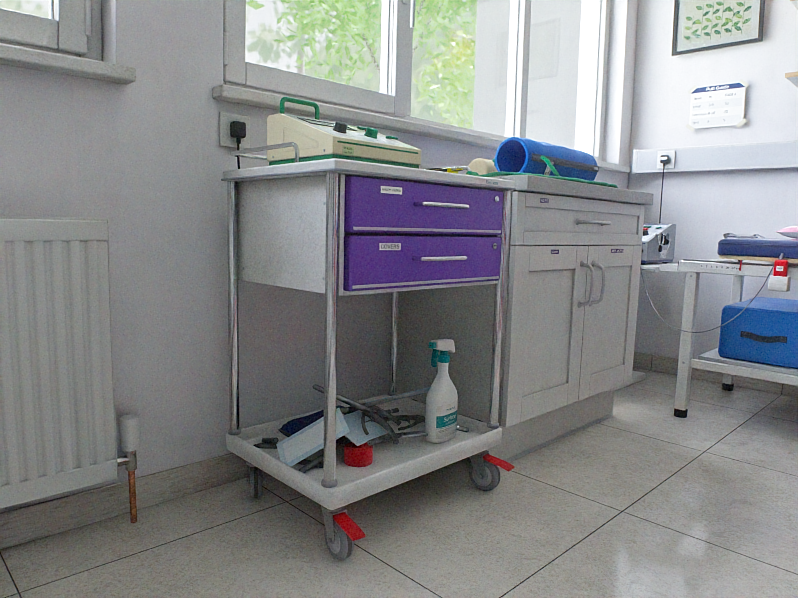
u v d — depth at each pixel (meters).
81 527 1.311
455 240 1.353
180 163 1.399
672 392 2.581
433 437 1.526
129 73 1.248
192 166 1.421
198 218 1.446
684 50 2.743
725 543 1.308
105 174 1.284
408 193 1.233
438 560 1.229
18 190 1.170
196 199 1.437
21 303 1.109
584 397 1.925
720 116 2.666
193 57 1.391
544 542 1.309
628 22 2.872
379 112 1.926
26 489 1.146
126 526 1.325
